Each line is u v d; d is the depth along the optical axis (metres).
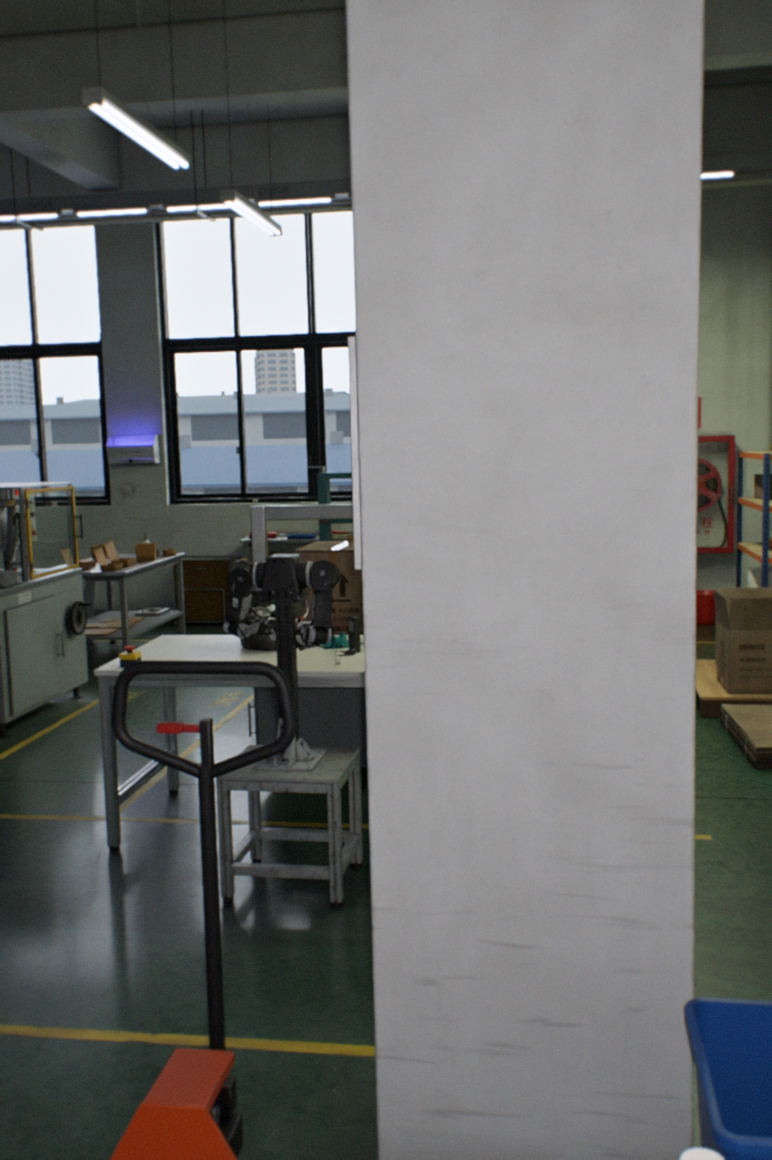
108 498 10.610
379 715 2.252
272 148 9.874
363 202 2.130
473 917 2.274
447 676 2.220
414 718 2.241
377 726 2.255
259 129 9.871
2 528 6.900
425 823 2.265
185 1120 1.990
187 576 10.160
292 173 9.873
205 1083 2.057
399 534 2.199
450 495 2.174
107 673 4.437
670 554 2.122
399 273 2.136
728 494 9.388
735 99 9.234
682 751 2.165
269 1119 2.721
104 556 8.141
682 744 2.163
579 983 2.256
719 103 9.256
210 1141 1.987
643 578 2.135
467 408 2.147
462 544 2.182
